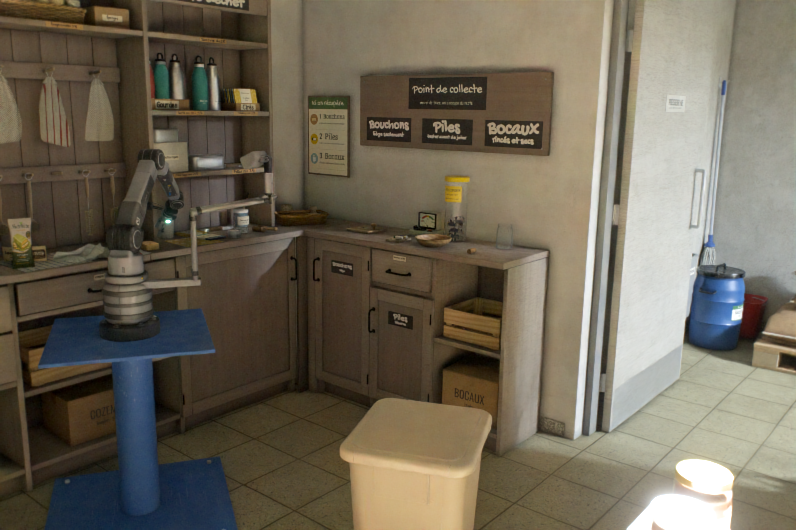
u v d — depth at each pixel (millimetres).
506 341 3123
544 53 3207
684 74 3555
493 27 3348
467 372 3346
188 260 3265
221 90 3719
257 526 2658
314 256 3757
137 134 3254
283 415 3622
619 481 3027
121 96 3290
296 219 3863
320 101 4069
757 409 3794
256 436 3385
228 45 3509
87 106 3194
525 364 3288
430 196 3722
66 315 3260
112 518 2670
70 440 3026
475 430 2255
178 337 2574
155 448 2701
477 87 3400
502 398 3168
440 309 3365
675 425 3582
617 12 3062
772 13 4829
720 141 4984
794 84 4809
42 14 2815
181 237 3472
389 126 3769
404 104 3687
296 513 2747
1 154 2949
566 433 3424
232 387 3577
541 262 3265
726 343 4720
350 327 3676
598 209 3245
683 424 3595
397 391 3536
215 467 3060
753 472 3123
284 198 4198
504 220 3465
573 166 3200
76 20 2925
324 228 3803
